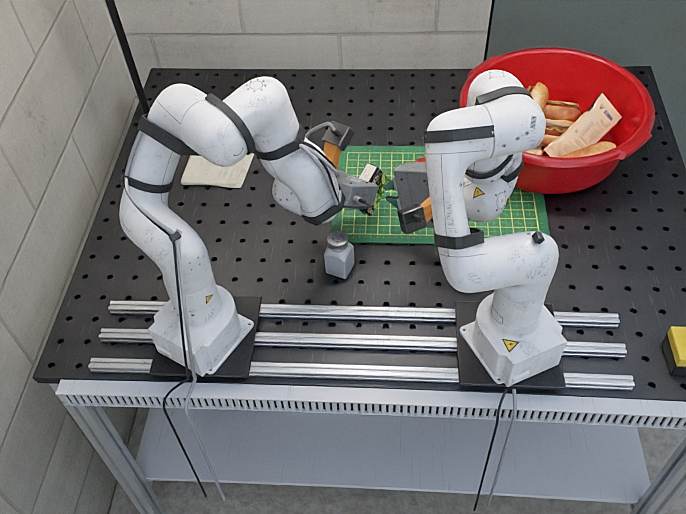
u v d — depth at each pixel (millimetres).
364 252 1479
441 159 1027
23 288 1511
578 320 1323
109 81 1951
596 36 1926
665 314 1347
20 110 1494
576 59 1645
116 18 1569
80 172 1773
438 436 1835
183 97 1075
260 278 1452
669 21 1884
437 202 1053
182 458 1832
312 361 1318
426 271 1439
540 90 1604
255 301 1379
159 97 1098
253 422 1885
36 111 1559
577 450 1796
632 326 1334
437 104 1771
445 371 1268
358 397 1269
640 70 1811
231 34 1958
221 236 1527
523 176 1507
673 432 2074
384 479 1770
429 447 1817
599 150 1528
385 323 1363
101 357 1347
